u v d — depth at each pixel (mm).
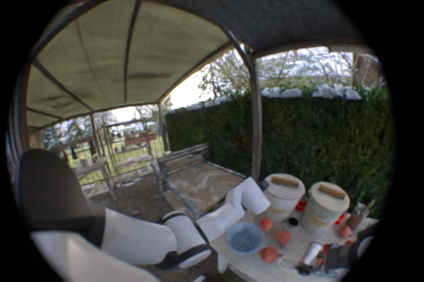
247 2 221
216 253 856
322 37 211
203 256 152
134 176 2203
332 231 232
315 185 423
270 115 900
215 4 268
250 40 536
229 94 1190
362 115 223
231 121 1308
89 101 1268
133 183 2419
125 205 1632
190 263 138
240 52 602
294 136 745
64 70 373
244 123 1181
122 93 1567
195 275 607
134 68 966
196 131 1876
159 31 541
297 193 426
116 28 354
